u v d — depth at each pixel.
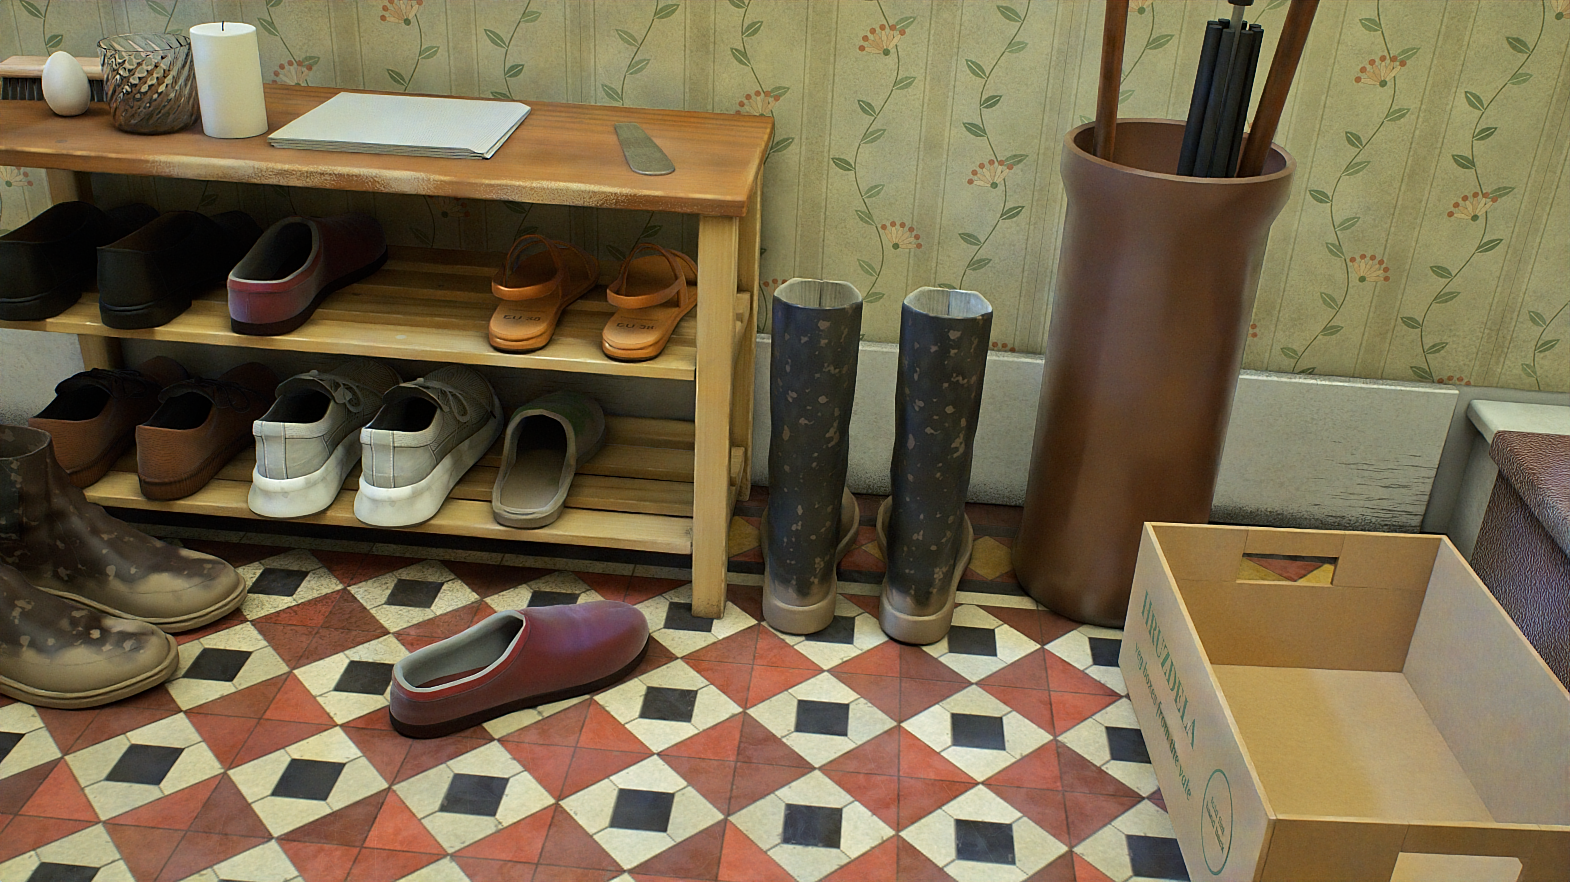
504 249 1.676
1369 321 1.629
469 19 1.557
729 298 1.341
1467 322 1.620
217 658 1.410
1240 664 1.466
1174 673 1.270
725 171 1.357
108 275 1.373
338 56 1.588
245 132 1.382
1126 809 1.273
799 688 1.409
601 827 1.223
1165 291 1.353
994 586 1.591
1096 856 1.218
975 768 1.314
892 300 1.665
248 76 1.365
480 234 1.670
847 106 1.567
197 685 1.370
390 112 1.458
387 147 1.355
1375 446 1.676
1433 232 1.576
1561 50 1.479
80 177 1.629
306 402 1.655
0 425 1.441
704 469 1.427
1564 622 1.430
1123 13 1.375
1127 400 1.410
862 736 1.347
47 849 1.171
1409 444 1.671
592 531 1.485
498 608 1.509
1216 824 1.137
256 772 1.265
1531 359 1.634
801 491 1.413
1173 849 1.230
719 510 1.447
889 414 1.709
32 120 1.405
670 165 1.356
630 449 1.652
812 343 1.332
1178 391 1.399
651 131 1.472
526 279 1.538
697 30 1.543
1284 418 1.670
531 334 1.388
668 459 1.634
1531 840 1.029
